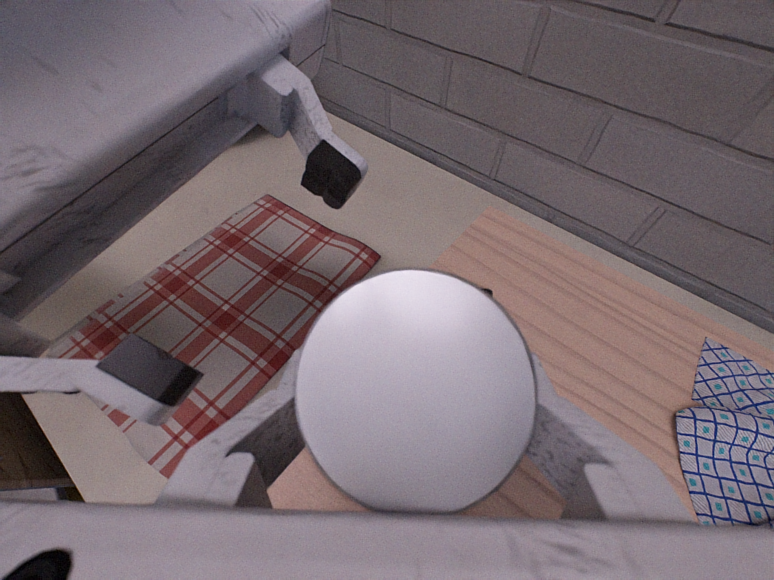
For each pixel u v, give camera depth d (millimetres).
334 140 113
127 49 84
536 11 353
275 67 110
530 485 298
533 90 405
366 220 485
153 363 76
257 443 69
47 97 74
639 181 394
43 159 70
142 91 82
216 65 93
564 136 416
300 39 117
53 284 88
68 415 322
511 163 486
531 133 439
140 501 284
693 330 393
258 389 335
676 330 393
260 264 426
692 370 365
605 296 418
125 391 73
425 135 554
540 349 374
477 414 51
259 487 63
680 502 54
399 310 55
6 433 318
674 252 420
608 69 346
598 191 432
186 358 351
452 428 51
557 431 70
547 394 75
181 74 88
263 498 65
